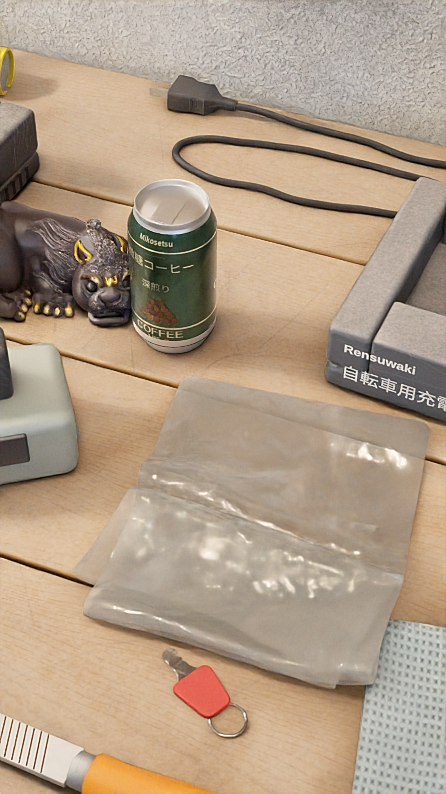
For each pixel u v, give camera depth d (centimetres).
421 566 70.7
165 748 63.0
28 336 82.7
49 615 68.2
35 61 104.7
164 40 101.2
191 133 98.1
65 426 71.6
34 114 90.6
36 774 60.9
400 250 80.9
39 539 71.6
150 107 100.4
